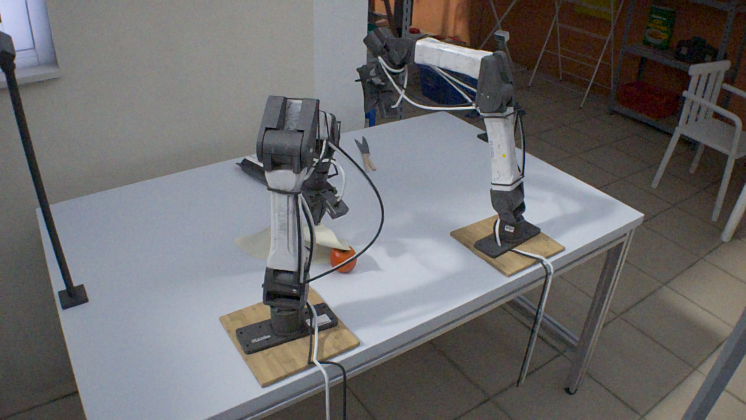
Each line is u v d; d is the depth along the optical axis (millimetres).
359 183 1679
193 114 1753
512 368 2080
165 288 1222
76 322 1109
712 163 3792
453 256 1370
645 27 4416
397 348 1178
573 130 4184
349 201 1584
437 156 1862
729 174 2953
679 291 2502
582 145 3943
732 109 3977
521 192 1365
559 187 1704
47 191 1583
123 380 985
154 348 1061
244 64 1776
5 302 1644
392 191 1643
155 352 1052
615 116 4508
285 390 1010
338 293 1234
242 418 1003
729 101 3981
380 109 1461
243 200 1569
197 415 930
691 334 2244
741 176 3629
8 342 1705
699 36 4040
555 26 5200
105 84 1549
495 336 2231
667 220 3069
